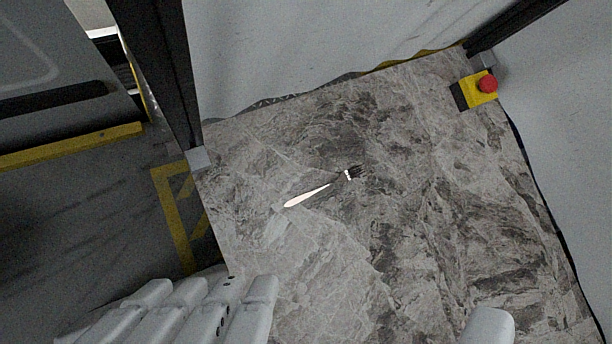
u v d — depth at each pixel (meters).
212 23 0.334
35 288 1.179
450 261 0.730
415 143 0.749
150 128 1.349
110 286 1.237
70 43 0.882
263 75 0.535
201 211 1.355
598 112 0.658
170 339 0.140
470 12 0.650
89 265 1.230
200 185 0.620
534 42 0.717
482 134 0.799
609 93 0.628
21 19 0.746
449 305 0.714
